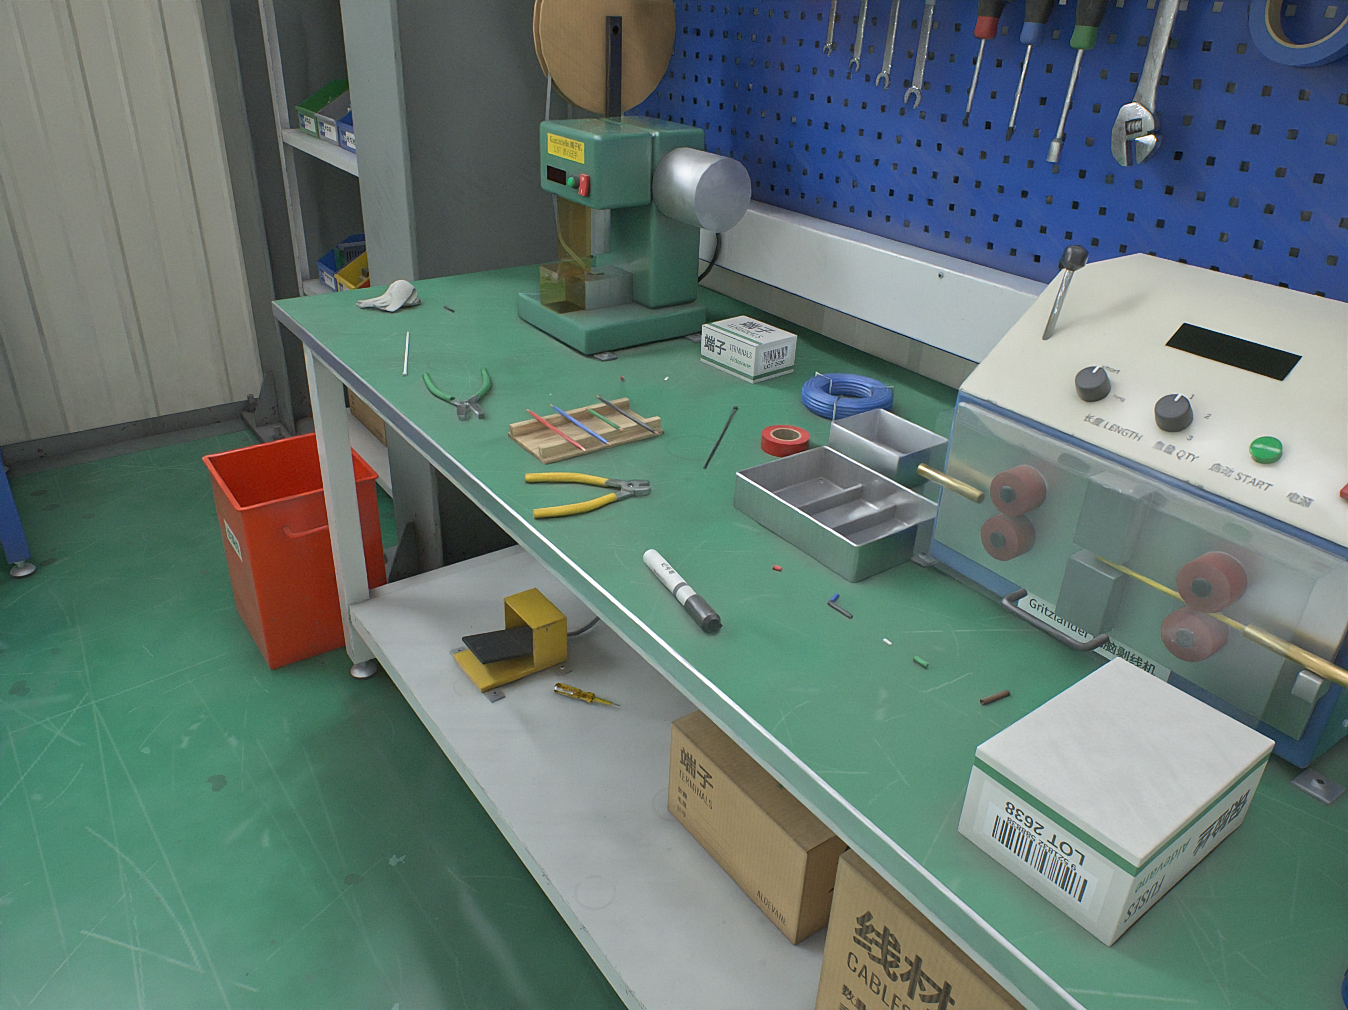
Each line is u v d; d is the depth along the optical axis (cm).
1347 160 99.3
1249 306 87.2
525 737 170.0
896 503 111.9
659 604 96.3
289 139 263.0
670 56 168.6
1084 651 80.2
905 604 97.7
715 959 132.8
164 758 190.2
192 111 289.7
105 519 269.8
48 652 217.9
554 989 149.8
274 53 261.2
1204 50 113.0
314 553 209.3
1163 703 72.8
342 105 256.7
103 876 165.5
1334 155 100.1
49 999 145.7
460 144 204.1
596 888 142.5
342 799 182.4
